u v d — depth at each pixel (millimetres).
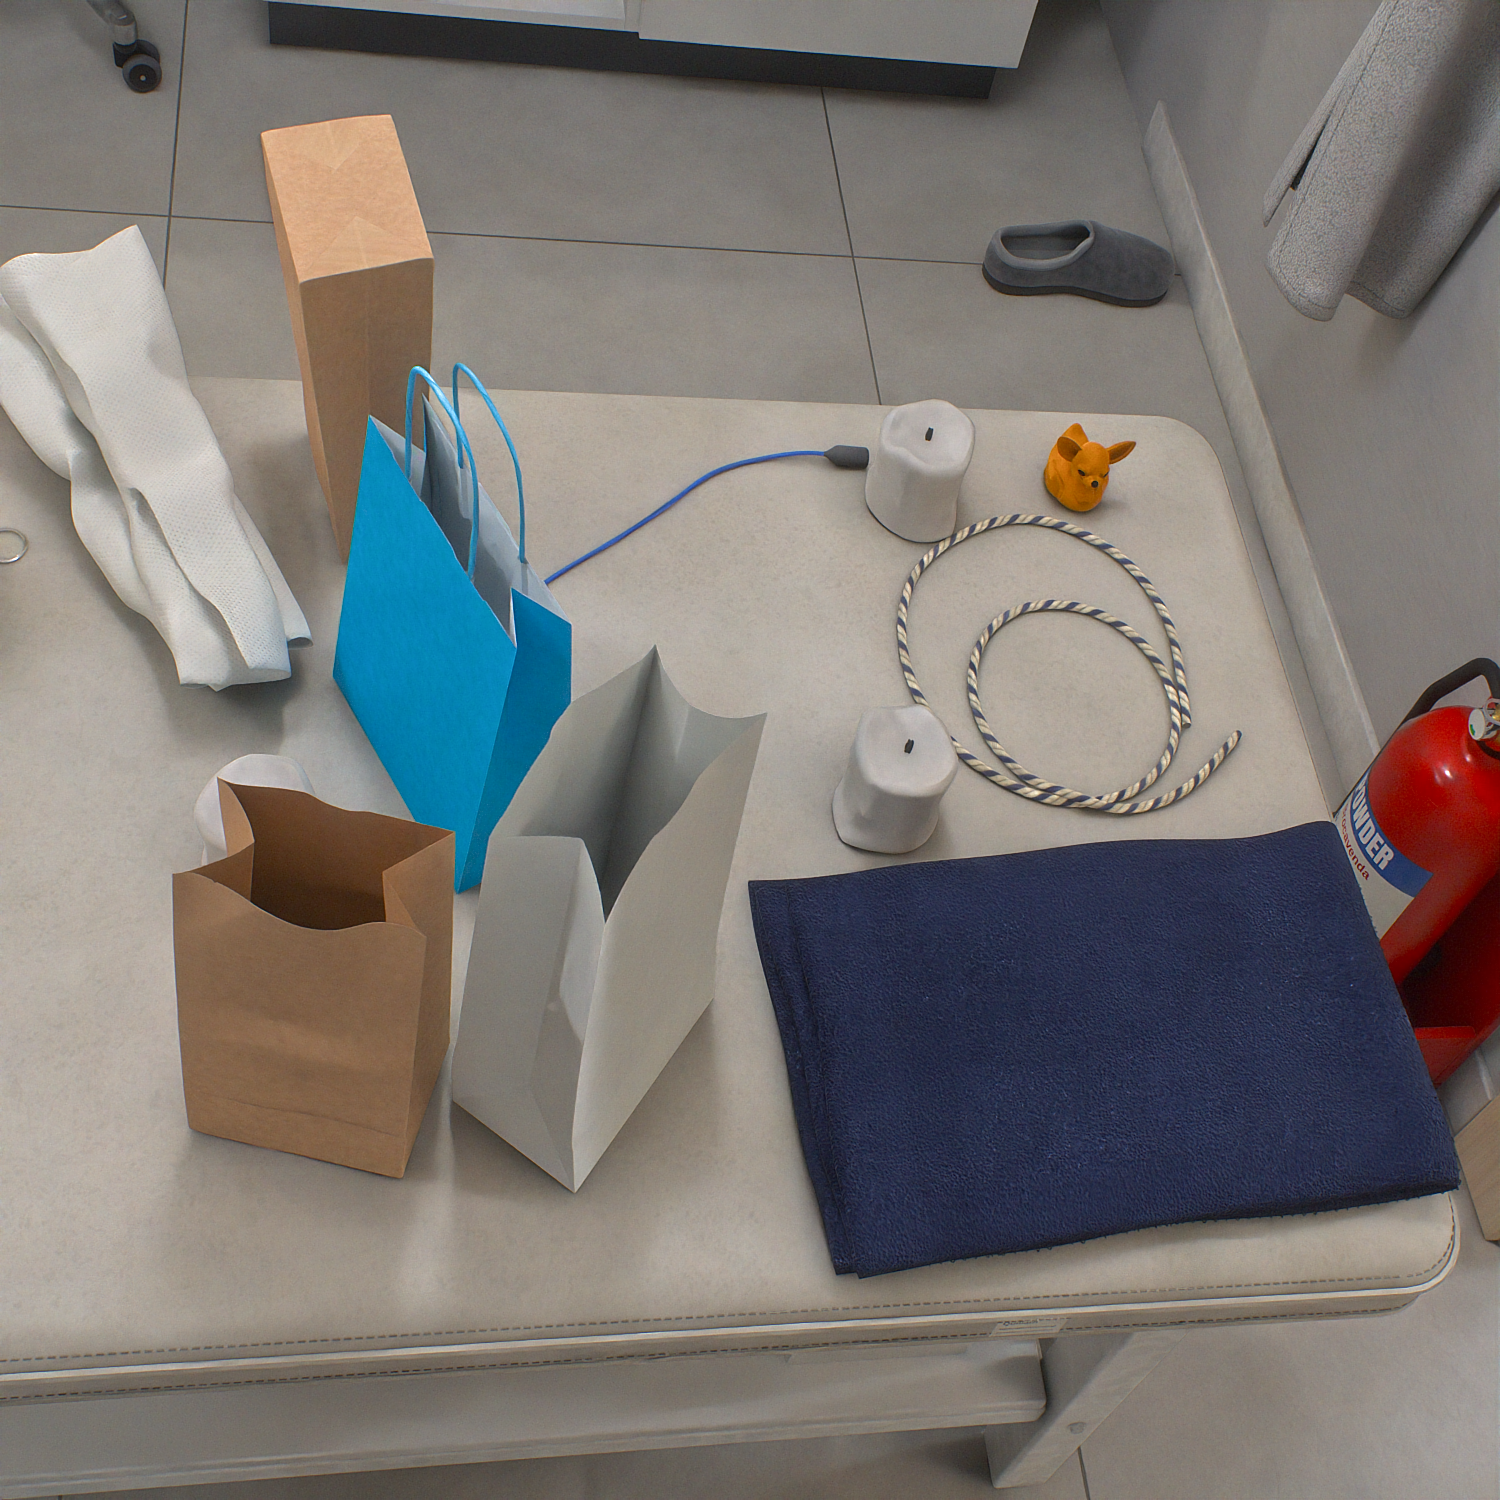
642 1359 1132
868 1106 1150
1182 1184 1162
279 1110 1058
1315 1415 1784
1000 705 1363
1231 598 1467
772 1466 1671
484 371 2320
